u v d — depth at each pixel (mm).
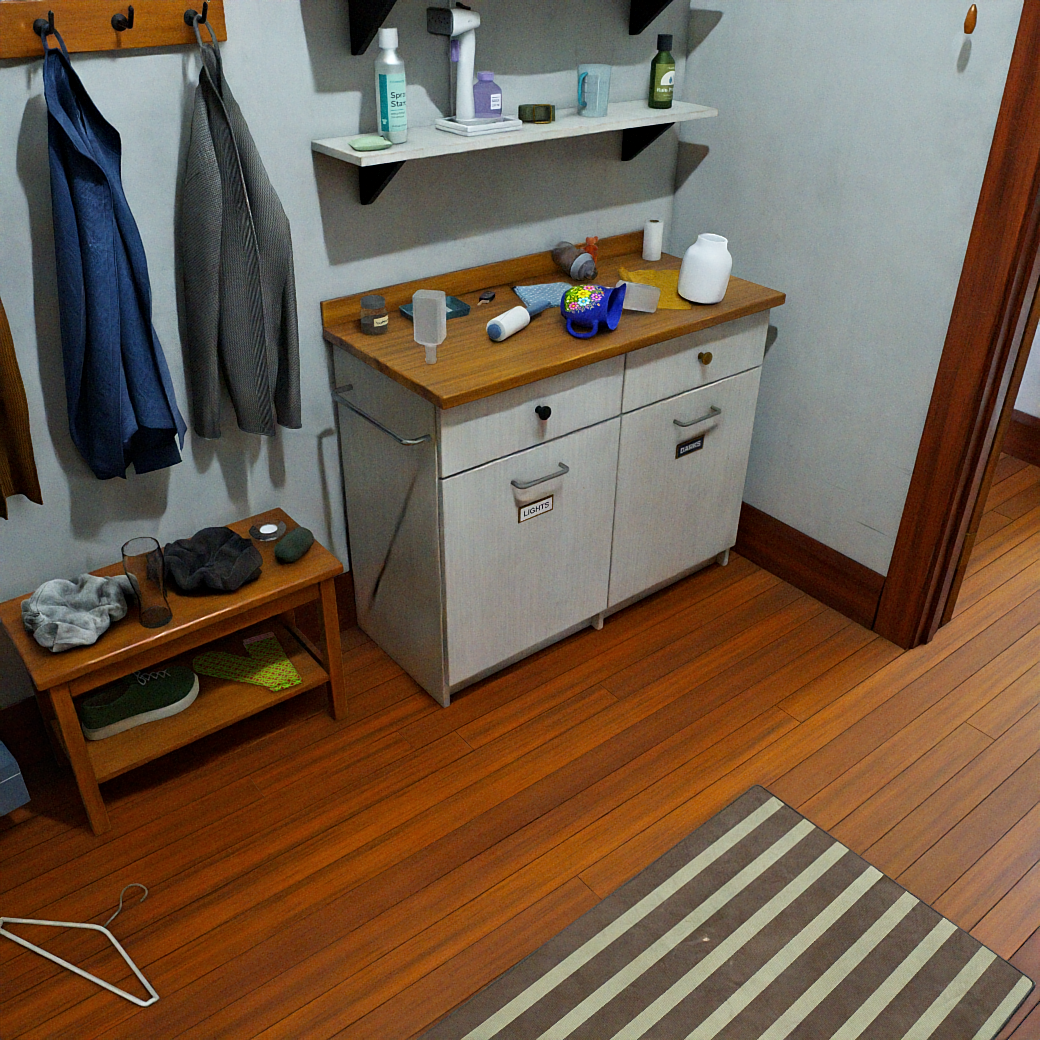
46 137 1750
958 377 2272
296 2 1926
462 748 2321
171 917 1914
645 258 2734
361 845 2074
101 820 2070
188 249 1929
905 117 2191
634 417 2389
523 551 2341
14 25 1628
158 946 1858
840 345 2526
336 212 2176
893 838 2101
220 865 2023
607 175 2623
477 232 2437
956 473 2369
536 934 1896
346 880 1997
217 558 2107
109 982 1791
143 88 1818
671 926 1910
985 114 2049
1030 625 2744
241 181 1852
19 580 2071
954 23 2037
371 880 1998
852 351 2503
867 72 2227
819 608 2804
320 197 2136
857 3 2191
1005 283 2116
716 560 2994
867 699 2479
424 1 2092
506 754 2306
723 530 2854
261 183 1892
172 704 2181
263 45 1922
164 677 2183
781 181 2508
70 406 1895
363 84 2087
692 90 2636
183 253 1946
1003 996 1779
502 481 2196
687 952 1860
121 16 1721
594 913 1932
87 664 1877
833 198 2405
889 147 2245
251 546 2087
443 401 1952
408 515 2253
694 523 2745
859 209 2358
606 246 2708
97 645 1921
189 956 1842
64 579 2136
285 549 2144
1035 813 2160
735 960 1845
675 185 2792
